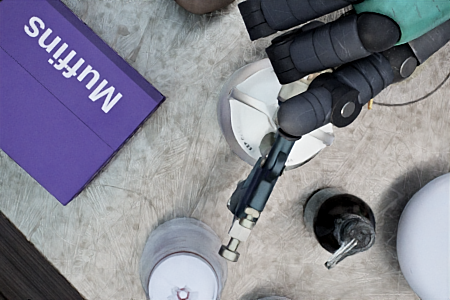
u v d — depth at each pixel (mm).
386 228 869
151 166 856
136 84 767
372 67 476
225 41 852
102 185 855
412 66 485
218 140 857
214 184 860
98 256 859
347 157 864
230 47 853
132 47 849
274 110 676
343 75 475
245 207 621
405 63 480
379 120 863
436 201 799
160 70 851
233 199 676
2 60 760
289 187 863
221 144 858
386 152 865
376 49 454
